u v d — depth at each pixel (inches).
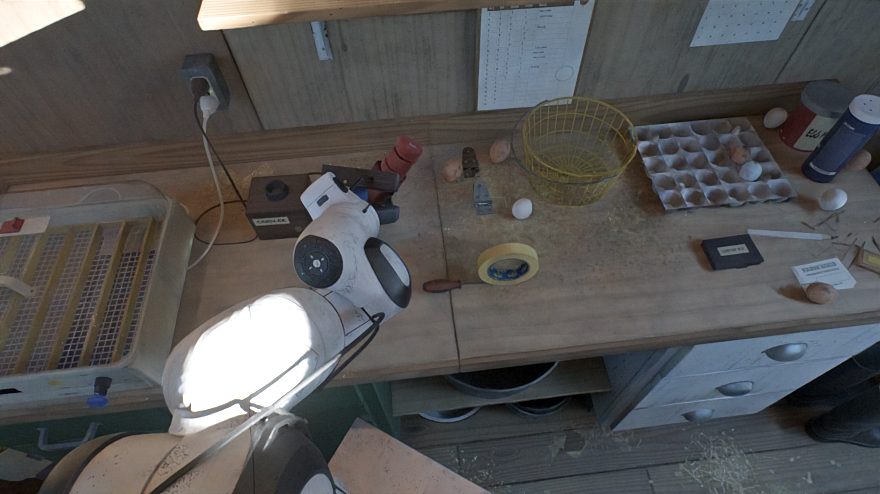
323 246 25.18
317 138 46.17
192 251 42.09
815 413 67.45
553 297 39.05
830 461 64.00
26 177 46.03
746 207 43.69
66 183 46.66
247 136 45.05
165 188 46.09
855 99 39.91
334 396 40.81
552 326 37.67
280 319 17.36
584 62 43.37
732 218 43.05
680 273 40.07
